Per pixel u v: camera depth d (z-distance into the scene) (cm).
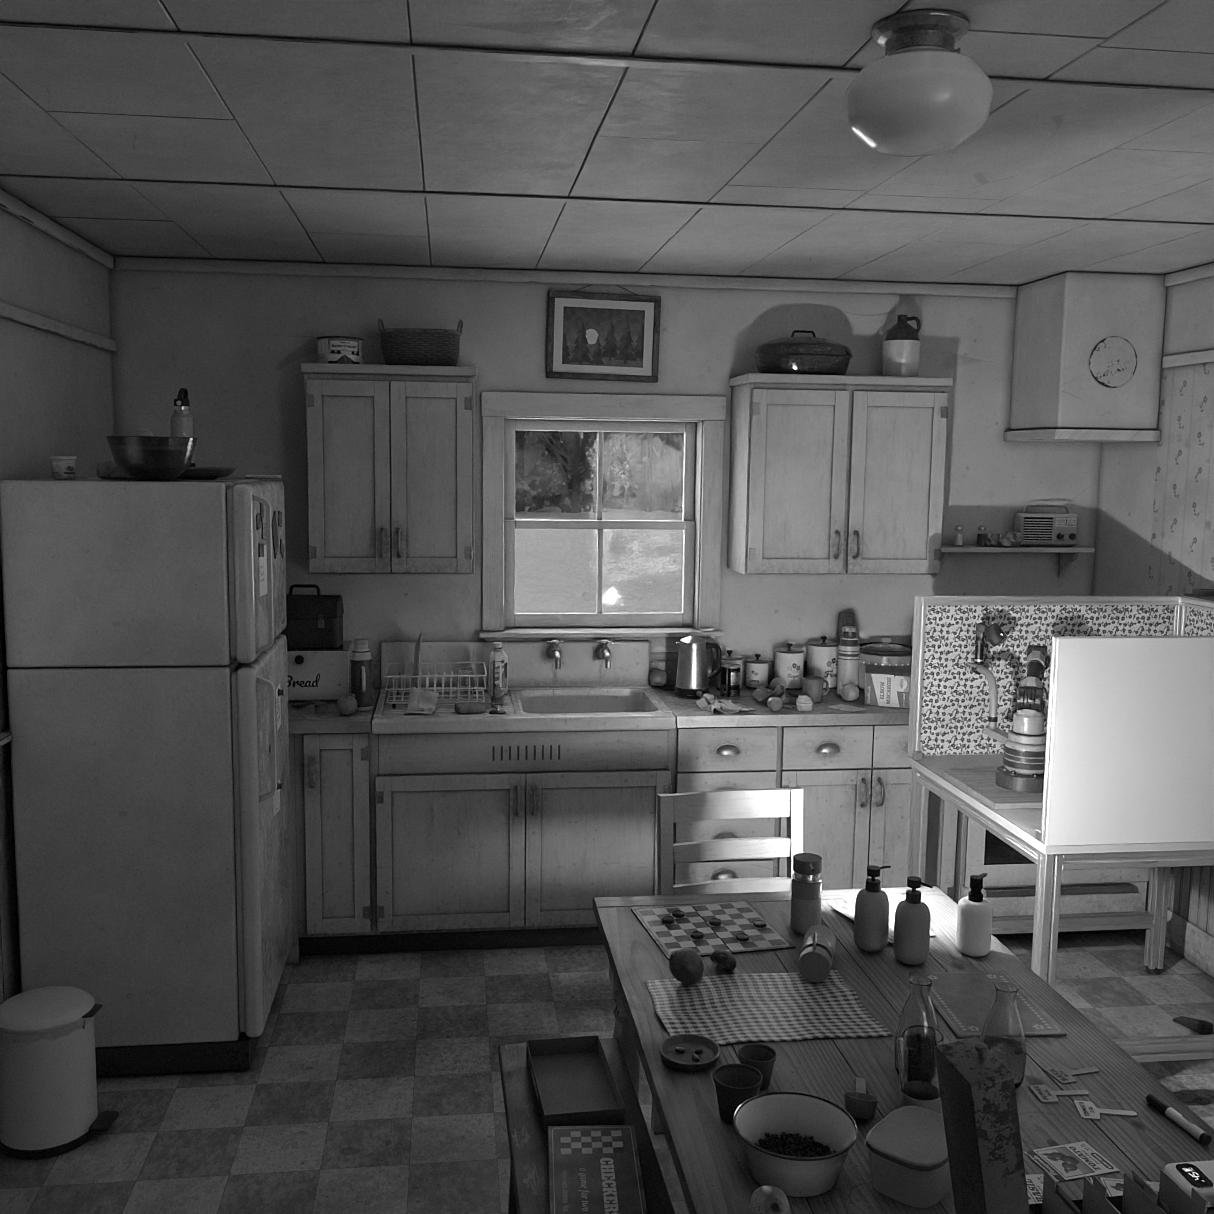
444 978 428.6
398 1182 307.5
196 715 346.2
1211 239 395.0
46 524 334.7
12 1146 315.8
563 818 443.7
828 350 466.5
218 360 465.8
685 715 442.7
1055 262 443.8
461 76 237.3
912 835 422.8
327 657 455.3
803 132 274.0
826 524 471.8
